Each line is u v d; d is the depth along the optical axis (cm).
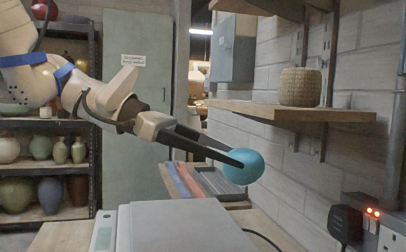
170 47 250.5
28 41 44.5
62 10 265.9
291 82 50.8
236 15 92.6
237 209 92.3
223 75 103.0
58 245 65.0
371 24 50.4
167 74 252.8
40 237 68.0
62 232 70.8
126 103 45.4
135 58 244.5
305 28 67.5
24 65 44.3
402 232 39.6
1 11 41.1
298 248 68.0
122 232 63.0
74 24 229.3
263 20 90.4
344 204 49.5
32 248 63.3
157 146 258.5
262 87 90.5
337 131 58.2
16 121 227.8
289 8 66.5
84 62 255.5
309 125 60.2
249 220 81.9
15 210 248.2
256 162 41.0
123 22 238.7
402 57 23.0
